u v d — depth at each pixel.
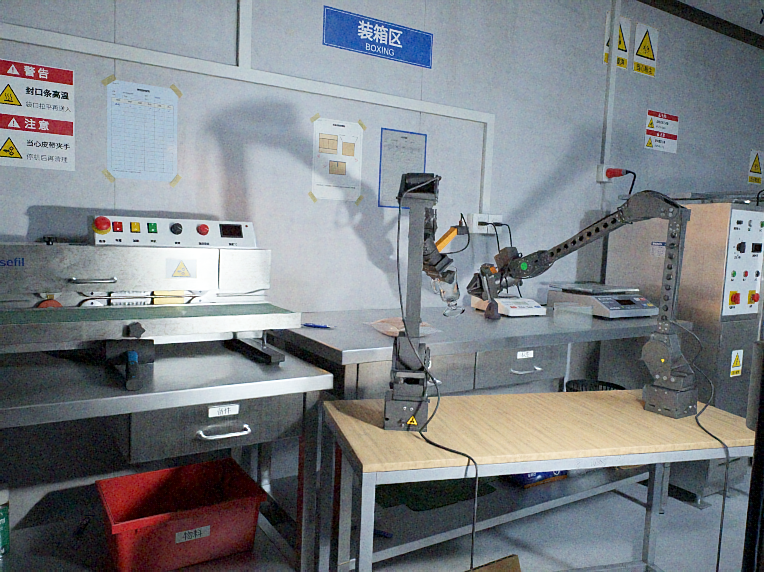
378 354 1.619
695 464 2.549
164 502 1.813
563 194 2.975
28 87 1.739
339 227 2.326
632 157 3.232
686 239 2.569
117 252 1.566
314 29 2.191
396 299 2.502
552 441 1.309
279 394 1.475
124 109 1.879
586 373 3.206
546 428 1.396
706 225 2.496
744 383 2.590
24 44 1.724
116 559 1.524
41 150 1.771
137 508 1.772
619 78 3.113
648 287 2.722
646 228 2.726
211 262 1.700
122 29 1.855
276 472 2.285
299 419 1.545
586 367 3.200
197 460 2.116
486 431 1.357
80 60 1.803
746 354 2.574
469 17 2.559
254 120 2.105
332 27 2.227
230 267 1.730
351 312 2.272
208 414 1.414
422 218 1.317
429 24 2.455
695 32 3.422
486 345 1.827
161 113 1.938
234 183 2.089
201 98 2.001
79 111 1.814
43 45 1.734
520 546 2.175
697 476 2.542
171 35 1.932
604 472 2.378
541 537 2.247
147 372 1.487
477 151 2.655
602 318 2.388
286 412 1.523
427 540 1.817
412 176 1.378
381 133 2.381
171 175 1.973
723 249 2.439
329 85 2.217
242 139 2.089
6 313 1.399
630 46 3.134
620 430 1.404
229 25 2.027
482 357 1.863
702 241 2.511
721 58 3.585
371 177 2.380
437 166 2.547
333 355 1.596
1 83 1.703
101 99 1.843
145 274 1.608
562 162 2.949
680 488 2.749
